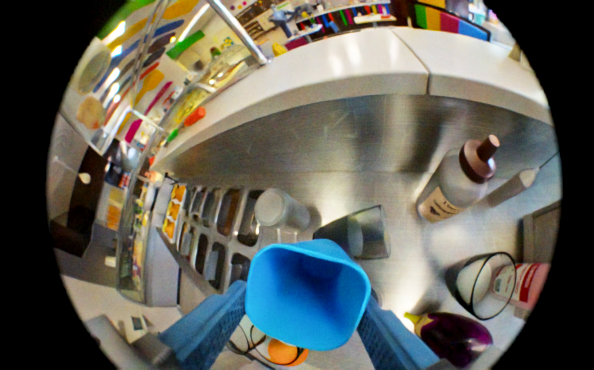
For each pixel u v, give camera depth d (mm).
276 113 191
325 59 137
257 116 185
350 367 146
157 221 667
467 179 106
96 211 1348
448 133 132
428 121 132
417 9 709
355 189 289
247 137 260
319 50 158
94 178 1255
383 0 1258
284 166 354
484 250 125
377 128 177
